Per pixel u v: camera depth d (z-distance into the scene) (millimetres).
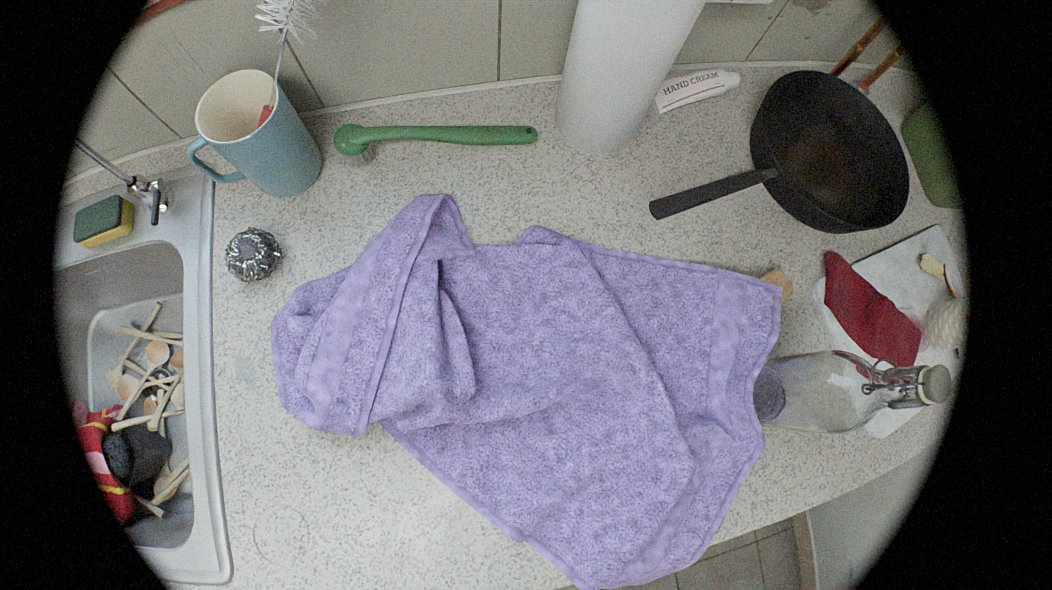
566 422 410
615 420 413
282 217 459
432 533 381
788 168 503
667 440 381
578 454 399
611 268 456
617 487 395
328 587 361
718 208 487
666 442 381
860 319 442
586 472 392
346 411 378
